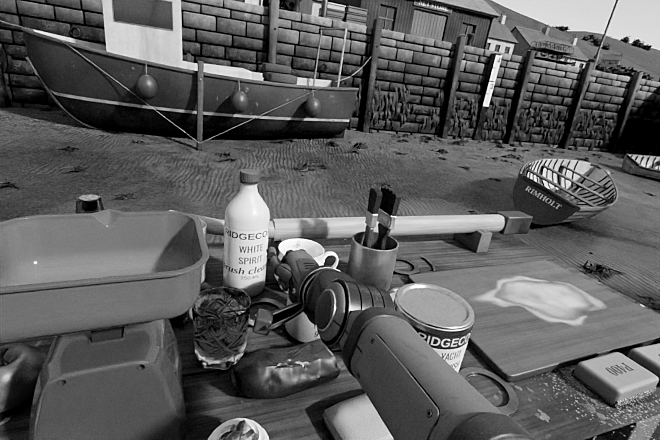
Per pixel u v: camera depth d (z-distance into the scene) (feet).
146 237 1.293
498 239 3.666
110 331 1.115
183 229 1.314
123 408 1.093
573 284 2.798
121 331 1.139
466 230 3.257
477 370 1.814
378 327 0.916
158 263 1.301
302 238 2.707
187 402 1.463
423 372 0.744
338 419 1.392
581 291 2.703
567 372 1.908
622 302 2.618
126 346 1.107
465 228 3.240
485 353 1.906
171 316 1.004
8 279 1.066
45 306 0.845
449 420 0.632
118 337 1.133
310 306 1.268
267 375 1.443
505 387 1.728
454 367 1.588
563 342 2.075
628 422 1.772
